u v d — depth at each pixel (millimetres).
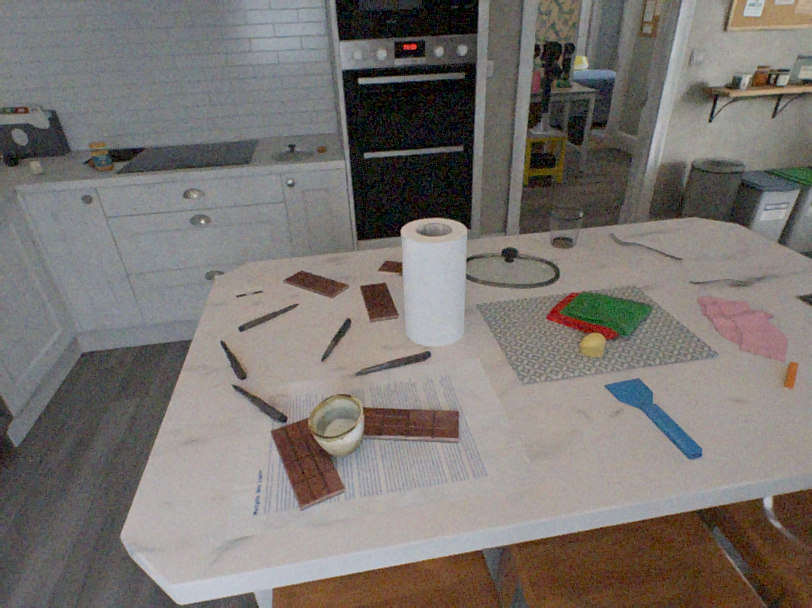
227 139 2720
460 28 2076
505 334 975
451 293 906
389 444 743
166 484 692
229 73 2562
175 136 2668
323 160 2258
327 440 679
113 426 2096
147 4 2359
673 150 3219
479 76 2187
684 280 1156
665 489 657
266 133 2738
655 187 3333
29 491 1814
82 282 2353
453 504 648
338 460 719
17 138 2459
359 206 2391
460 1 2026
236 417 805
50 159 2460
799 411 774
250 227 2362
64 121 2544
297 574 593
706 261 1238
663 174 3294
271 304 1123
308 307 1106
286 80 2623
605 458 706
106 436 2046
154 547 609
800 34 2978
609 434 746
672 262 1240
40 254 2231
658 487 661
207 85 2572
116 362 2496
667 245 1329
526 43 2726
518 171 3096
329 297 1140
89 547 1610
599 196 4461
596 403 805
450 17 2069
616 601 794
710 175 2981
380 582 834
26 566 1561
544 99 4516
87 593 1479
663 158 3235
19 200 2122
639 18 5322
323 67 2623
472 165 2384
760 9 2851
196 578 573
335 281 1197
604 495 652
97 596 1471
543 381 858
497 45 2720
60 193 2135
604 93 6916
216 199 2260
